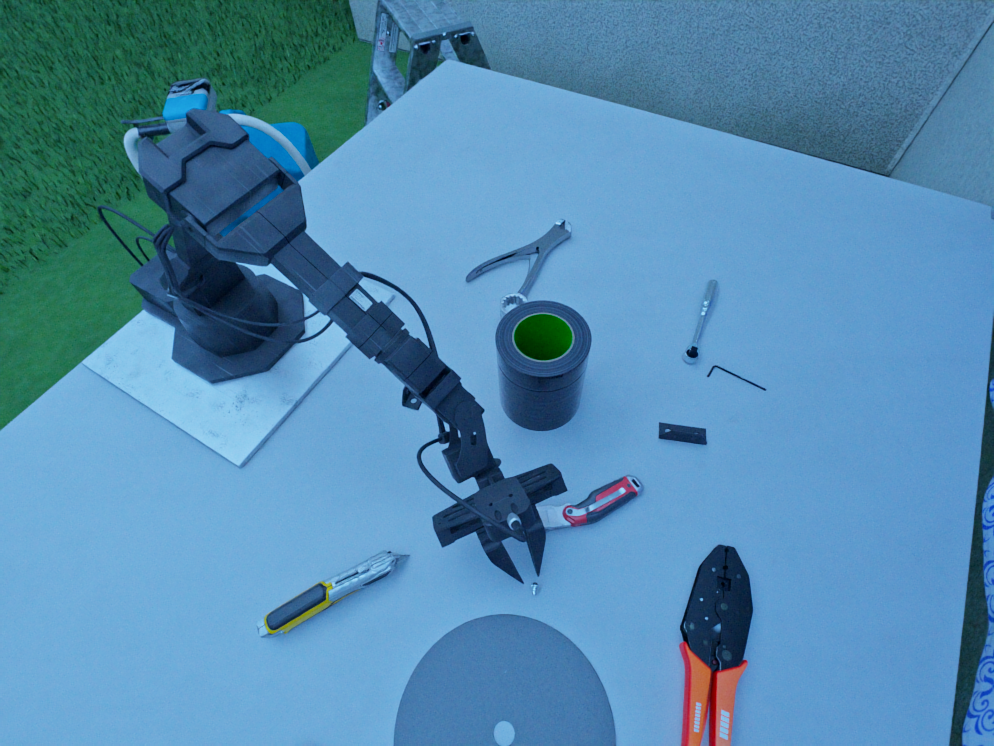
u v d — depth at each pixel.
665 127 1.088
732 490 0.655
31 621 0.599
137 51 3.207
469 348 0.792
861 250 0.874
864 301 0.814
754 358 0.763
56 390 0.779
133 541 0.648
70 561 0.636
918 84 2.008
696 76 2.400
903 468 0.662
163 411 0.740
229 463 0.702
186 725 0.538
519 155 1.053
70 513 0.671
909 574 0.592
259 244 0.456
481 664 0.558
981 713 0.501
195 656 0.574
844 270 0.851
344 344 0.794
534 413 0.669
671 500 0.651
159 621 0.595
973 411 0.702
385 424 0.726
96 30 3.414
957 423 0.693
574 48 2.588
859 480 0.655
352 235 0.941
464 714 0.534
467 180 1.015
